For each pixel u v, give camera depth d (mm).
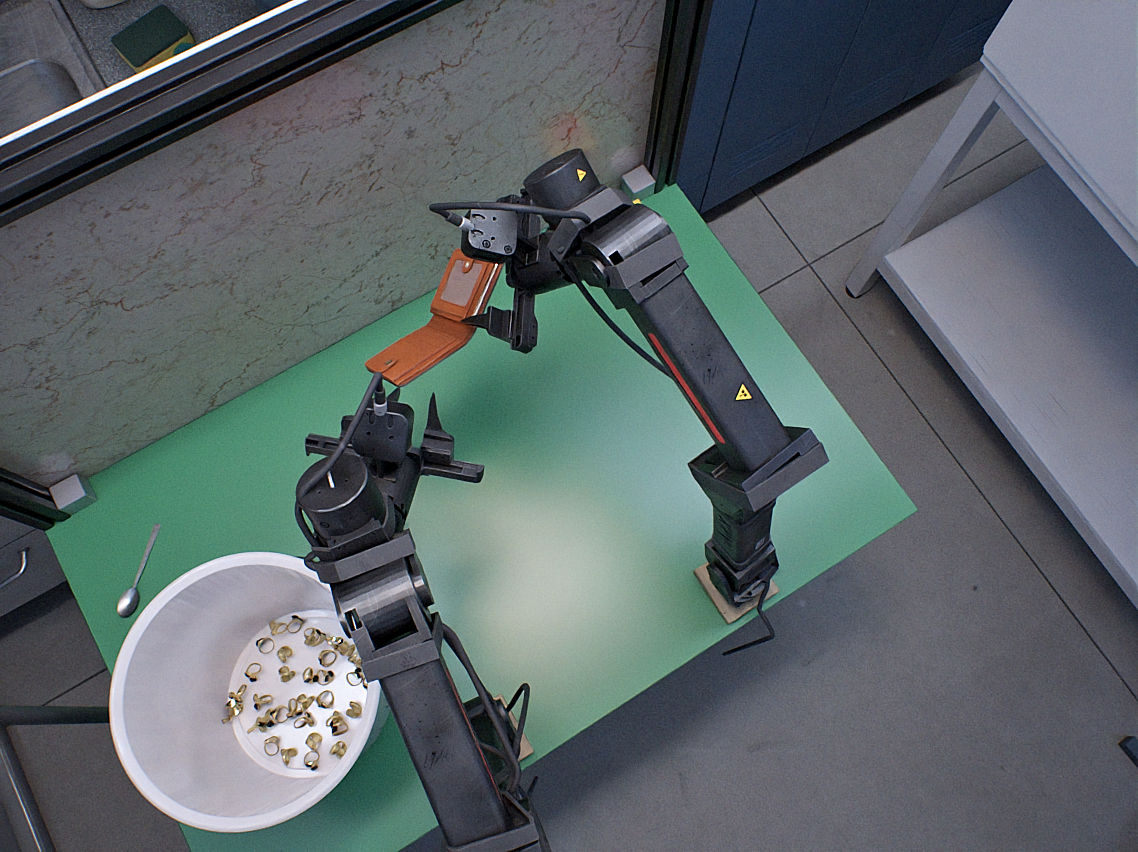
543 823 1899
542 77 1093
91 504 1292
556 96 1142
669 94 1219
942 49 2153
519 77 1068
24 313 946
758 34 1639
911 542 2080
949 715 1969
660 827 1899
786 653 2005
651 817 1904
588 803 1911
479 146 1142
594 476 1310
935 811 1912
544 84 1107
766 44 1685
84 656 1992
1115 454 1902
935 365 2209
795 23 1677
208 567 1005
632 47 1143
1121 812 1914
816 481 1311
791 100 1943
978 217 2065
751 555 1085
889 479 1312
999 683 1990
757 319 1385
